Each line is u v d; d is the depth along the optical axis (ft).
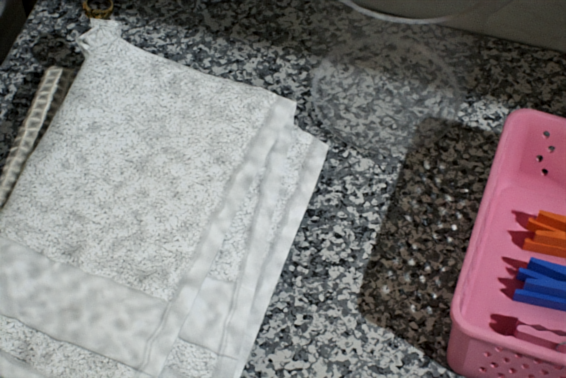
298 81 2.471
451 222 2.275
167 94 2.272
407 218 2.279
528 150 2.226
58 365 1.957
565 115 2.428
